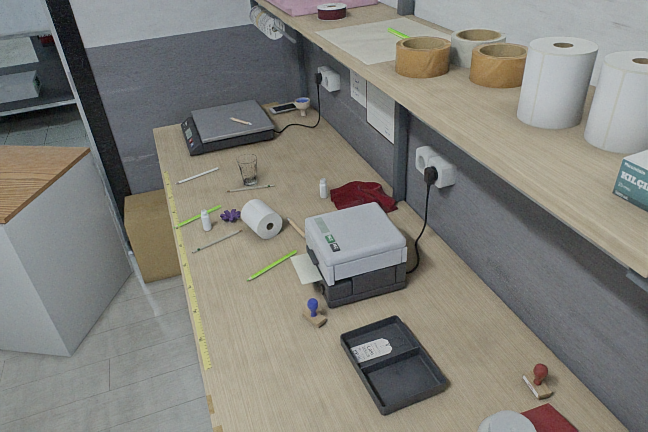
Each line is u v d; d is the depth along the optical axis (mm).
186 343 2358
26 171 2225
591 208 531
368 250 1169
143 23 2356
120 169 2669
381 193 1625
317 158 1909
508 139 675
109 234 2589
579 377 1044
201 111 2190
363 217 1272
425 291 1270
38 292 2104
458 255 1403
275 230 1497
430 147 1379
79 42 2291
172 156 2000
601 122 625
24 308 2175
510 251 1166
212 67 2572
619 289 885
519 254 1136
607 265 898
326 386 1051
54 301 2203
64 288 2264
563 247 994
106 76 2420
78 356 2333
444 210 1416
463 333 1147
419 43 945
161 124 2635
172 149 2054
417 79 892
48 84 5033
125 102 2513
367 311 1224
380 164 1776
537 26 918
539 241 1059
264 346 1152
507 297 1223
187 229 1566
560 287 1032
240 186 1768
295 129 2143
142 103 2545
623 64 592
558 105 673
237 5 2458
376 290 1248
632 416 929
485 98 799
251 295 1297
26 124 4786
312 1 1407
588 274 948
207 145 1975
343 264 1166
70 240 2290
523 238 1108
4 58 6851
